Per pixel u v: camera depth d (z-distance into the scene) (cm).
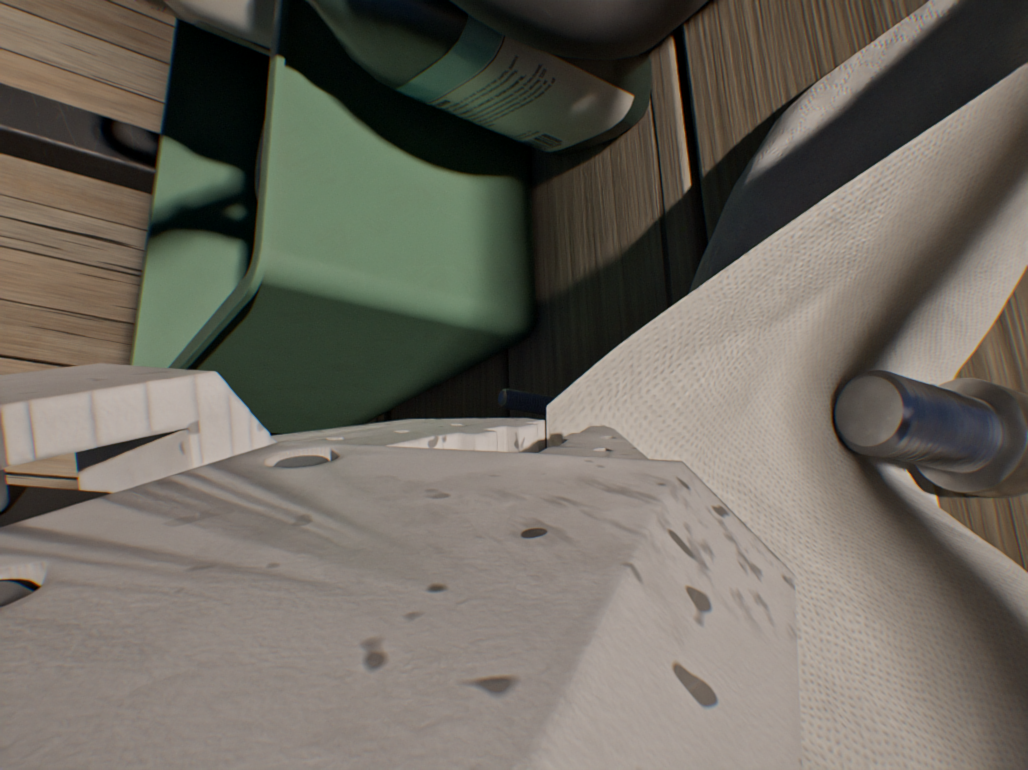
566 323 38.4
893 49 25.8
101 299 210.8
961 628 14.9
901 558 16.0
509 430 10.3
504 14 26.6
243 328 36.9
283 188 32.9
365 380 45.5
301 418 52.7
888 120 25.4
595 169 38.5
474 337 39.6
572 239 39.1
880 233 14.8
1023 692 14.2
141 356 53.2
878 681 13.1
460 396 45.6
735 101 31.6
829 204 12.9
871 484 18.2
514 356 41.7
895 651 13.7
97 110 224.6
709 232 31.6
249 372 43.0
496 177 41.0
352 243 34.3
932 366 20.9
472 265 38.3
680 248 32.8
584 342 37.0
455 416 45.7
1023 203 17.6
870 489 17.9
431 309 36.6
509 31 27.6
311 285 33.1
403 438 8.9
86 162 63.1
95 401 5.4
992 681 14.1
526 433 10.4
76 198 214.2
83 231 212.8
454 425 10.4
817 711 12.2
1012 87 13.6
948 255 17.5
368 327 37.6
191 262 57.1
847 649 13.3
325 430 9.4
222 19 42.3
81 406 5.3
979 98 13.2
